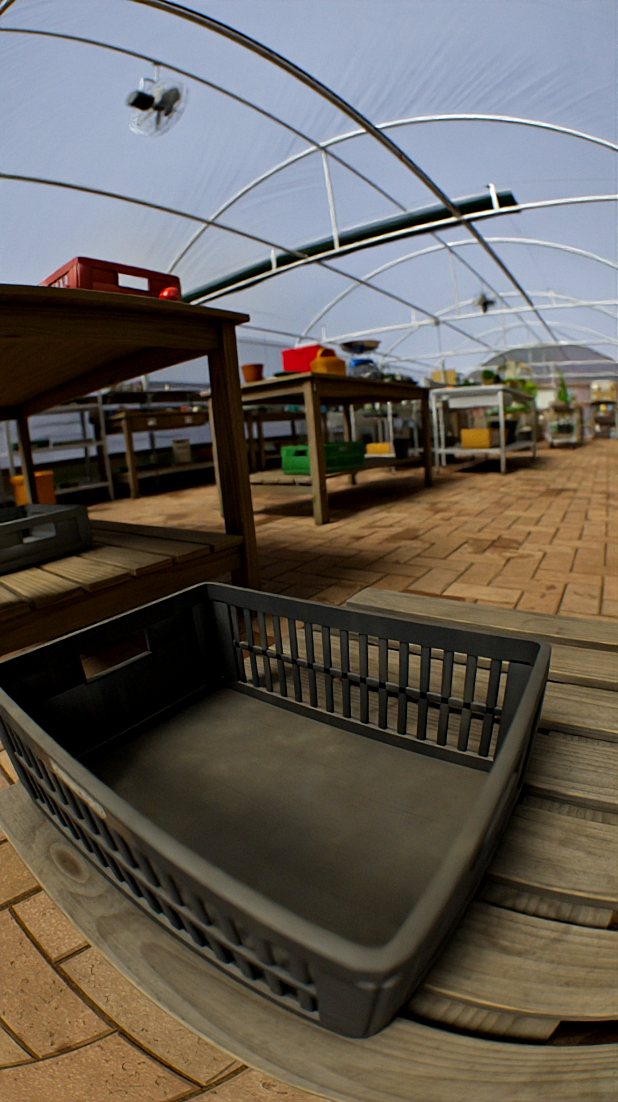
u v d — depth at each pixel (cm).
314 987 14.0
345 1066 11.7
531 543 163.0
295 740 46.7
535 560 142.6
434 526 207.5
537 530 181.8
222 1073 15.8
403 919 23.5
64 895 26.6
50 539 102.0
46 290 66.3
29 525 96.9
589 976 13.8
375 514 247.2
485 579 130.7
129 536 124.0
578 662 55.2
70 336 75.4
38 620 75.7
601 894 21.0
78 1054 15.0
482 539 176.9
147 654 49.2
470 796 34.9
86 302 74.3
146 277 92.5
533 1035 10.7
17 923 31.8
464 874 15.3
